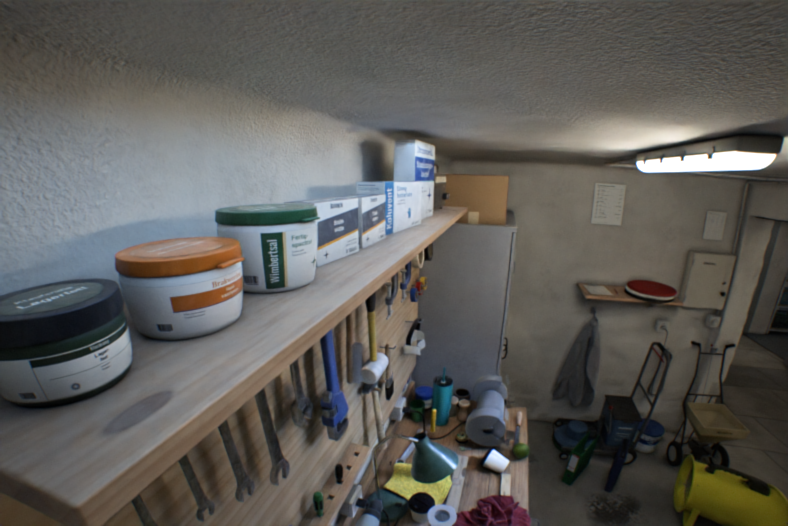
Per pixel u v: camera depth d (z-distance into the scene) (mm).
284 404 622
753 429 2360
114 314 187
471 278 1668
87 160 291
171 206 405
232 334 273
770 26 202
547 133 872
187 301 246
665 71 306
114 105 307
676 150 812
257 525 535
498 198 1591
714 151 632
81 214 293
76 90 265
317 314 321
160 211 390
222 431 418
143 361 220
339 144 830
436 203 1224
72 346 159
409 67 376
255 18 232
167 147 385
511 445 1443
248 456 519
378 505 912
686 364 2311
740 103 373
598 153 1323
